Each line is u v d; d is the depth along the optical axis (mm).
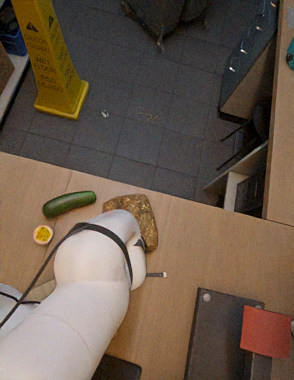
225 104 1691
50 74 1385
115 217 341
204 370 615
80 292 239
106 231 289
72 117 1666
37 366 160
